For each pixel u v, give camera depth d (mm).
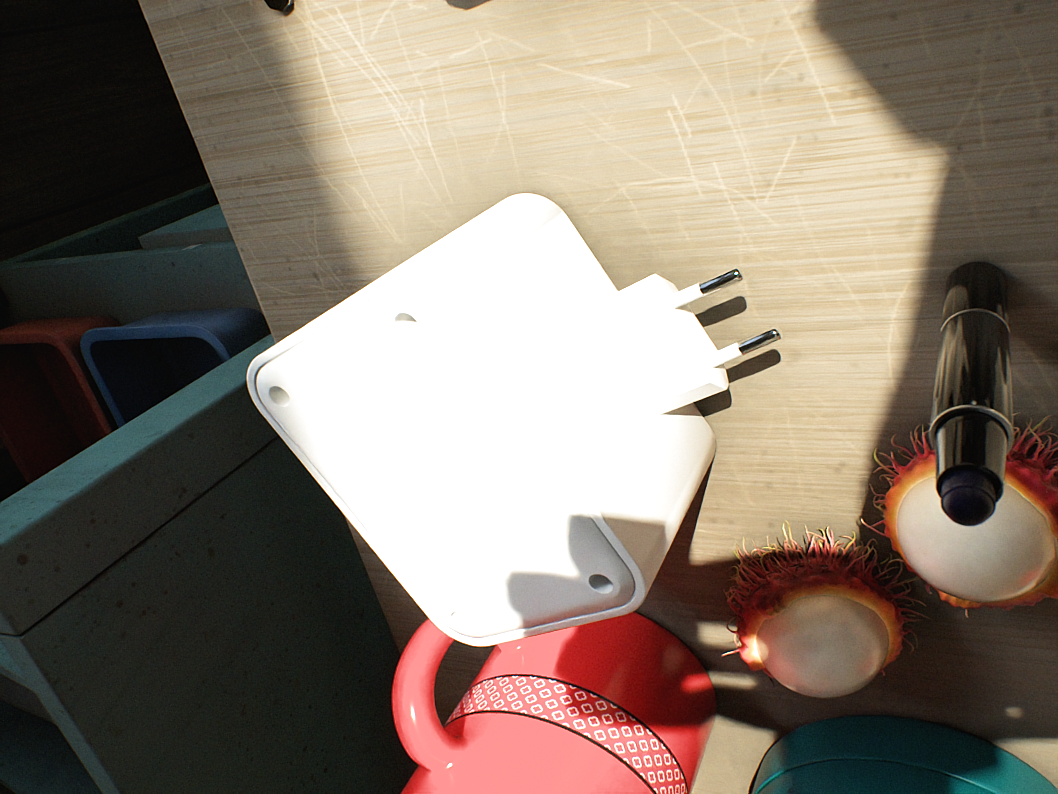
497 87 226
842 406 234
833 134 200
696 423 246
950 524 201
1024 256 198
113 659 296
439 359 190
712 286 208
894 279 212
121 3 1004
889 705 280
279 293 291
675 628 299
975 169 193
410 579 232
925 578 211
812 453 244
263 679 358
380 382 200
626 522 203
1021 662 253
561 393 202
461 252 199
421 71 231
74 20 952
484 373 189
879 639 236
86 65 972
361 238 267
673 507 221
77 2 955
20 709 586
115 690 297
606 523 197
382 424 206
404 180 250
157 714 312
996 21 178
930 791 253
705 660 301
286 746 370
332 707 396
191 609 325
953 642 258
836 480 246
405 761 445
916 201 201
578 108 220
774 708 300
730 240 222
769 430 246
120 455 306
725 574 279
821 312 223
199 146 273
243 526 348
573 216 236
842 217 209
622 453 212
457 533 216
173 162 1075
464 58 225
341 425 212
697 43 202
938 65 186
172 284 641
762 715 304
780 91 200
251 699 352
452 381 191
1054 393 211
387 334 192
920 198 200
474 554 217
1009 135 187
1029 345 207
